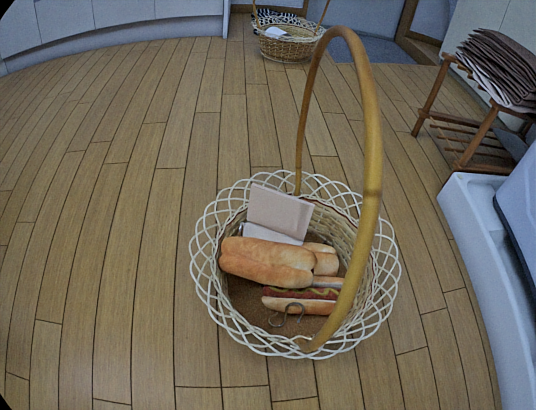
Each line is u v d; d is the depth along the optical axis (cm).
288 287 42.2
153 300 46.8
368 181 14.0
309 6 163.1
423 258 58.2
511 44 46.5
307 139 77.6
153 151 69.2
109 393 34.9
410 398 39.5
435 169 77.5
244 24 137.0
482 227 53.0
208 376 40.2
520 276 53.7
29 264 45.5
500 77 49.3
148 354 40.8
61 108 79.4
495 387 39.1
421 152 81.5
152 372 39.0
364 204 14.2
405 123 90.4
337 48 150.8
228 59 105.1
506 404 34.9
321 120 84.1
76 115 77.0
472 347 45.4
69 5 86.7
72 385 33.8
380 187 13.9
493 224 56.2
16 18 77.9
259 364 42.5
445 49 133.7
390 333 47.5
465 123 80.9
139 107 80.7
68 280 45.7
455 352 44.9
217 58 105.1
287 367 42.6
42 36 93.6
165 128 75.2
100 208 57.0
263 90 91.4
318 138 78.5
